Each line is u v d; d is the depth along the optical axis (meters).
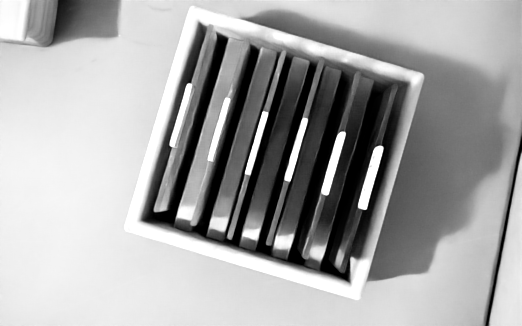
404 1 0.385
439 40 0.384
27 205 0.380
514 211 0.379
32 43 0.373
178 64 0.333
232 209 0.352
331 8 0.384
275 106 0.377
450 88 0.383
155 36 0.384
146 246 0.380
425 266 0.380
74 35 0.383
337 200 0.347
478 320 0.380
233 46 0.349
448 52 0.384
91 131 0.382
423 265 0.380
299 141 0.291
